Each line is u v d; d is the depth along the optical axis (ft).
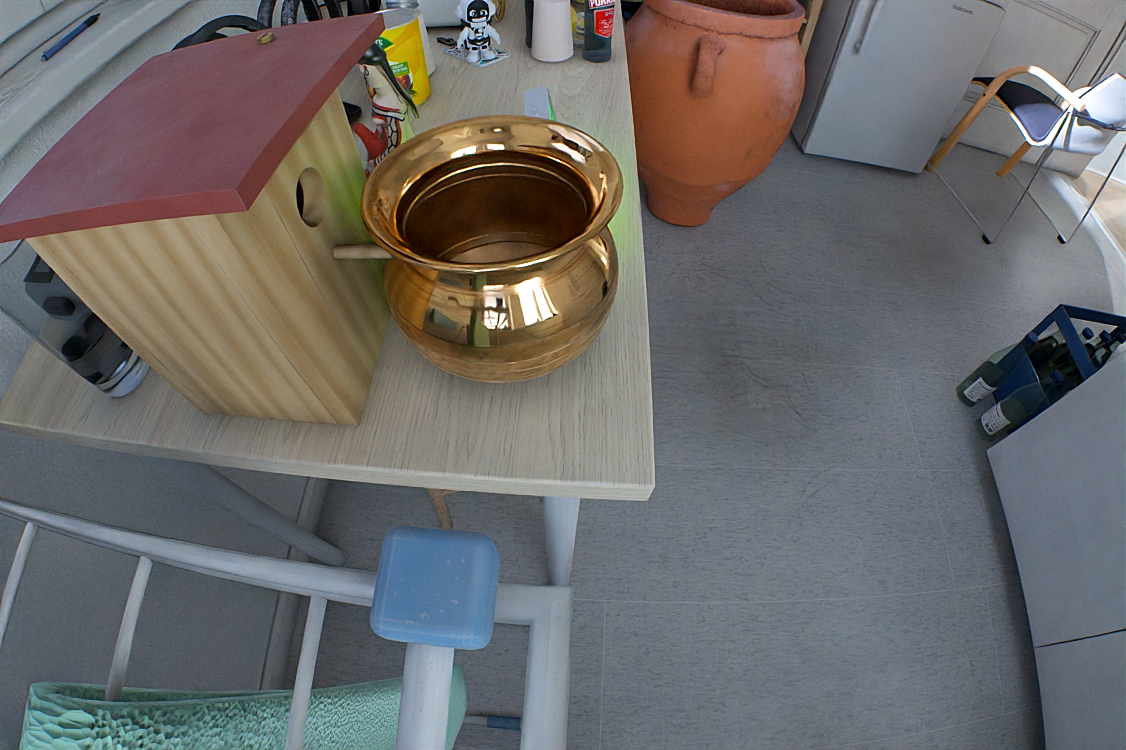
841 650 2.882
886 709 2.648
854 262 4.768
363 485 3.524
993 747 2.401
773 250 4.819
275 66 0.612
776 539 3.307
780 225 5.033
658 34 3.222
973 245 5.039
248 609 2.529
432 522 3.389
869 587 3.094
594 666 2.898
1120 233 5.564
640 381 1.096
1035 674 2.623
